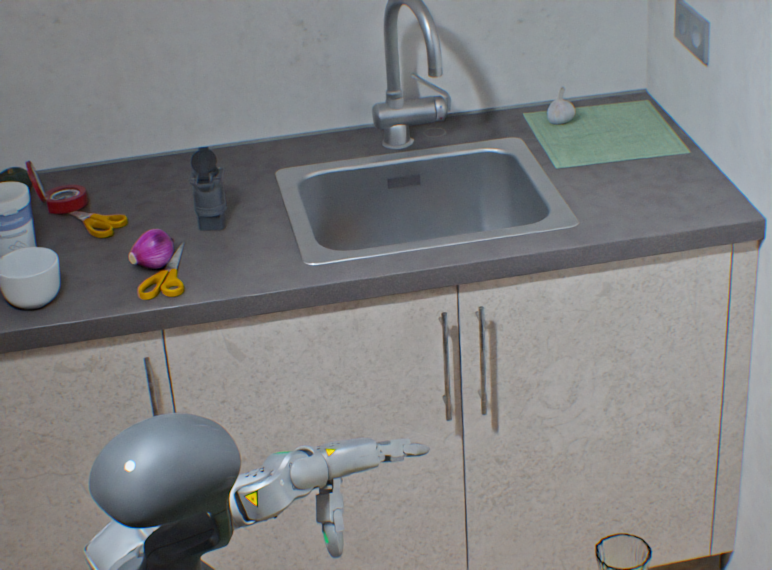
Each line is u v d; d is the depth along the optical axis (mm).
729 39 2597
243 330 2484
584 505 2808
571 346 2627
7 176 2788
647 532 2874
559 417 2697
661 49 2954
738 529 2910
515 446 2709
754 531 2823
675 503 2852
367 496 2698
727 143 2685
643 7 2992
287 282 2462
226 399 2541
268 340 2502
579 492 2791
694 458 2807
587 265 2533
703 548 2925
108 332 2416
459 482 2723
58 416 2493
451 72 2980
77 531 2613
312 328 2507
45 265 2478
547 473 2753
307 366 2541
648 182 2706
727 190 2661
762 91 2491
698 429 2775
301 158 2885
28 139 2873
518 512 2785
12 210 2516
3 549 2602
